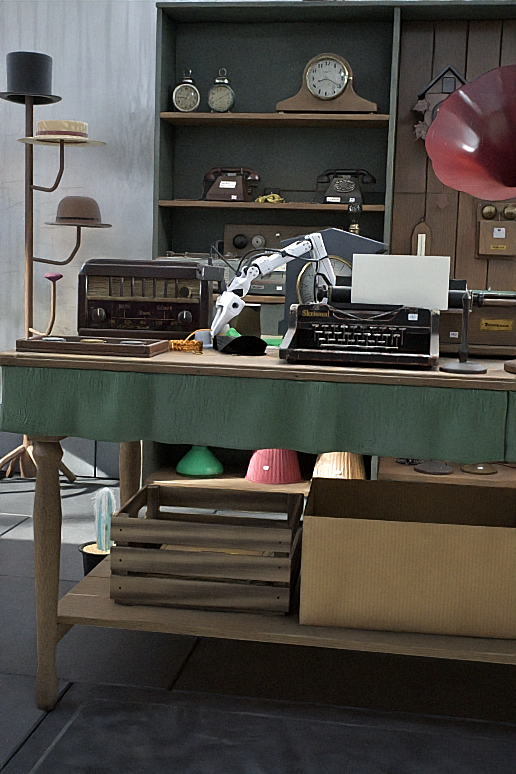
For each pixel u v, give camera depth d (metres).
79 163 4.165
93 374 1.957
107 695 2.205
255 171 4.023
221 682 2.292
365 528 2.095
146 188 4.134
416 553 2.089
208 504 2.515
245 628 2.110
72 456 4.326
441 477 3.694
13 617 2.656
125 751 1.960
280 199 3.924
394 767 1.931
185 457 3.974
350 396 1.884
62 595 2.838
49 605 2.092
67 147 4.165
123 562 2.213
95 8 4.078
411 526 2.084
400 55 3.851
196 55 4.005
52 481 2.061
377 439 1.883
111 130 4.128
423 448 1.876
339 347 1.953
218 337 2.175
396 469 3.799
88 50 4.103
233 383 1.915
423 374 1.864
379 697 2.239
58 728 2.045
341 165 3.967
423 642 2.064
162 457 4.135
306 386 1.894
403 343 2.089
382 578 2.104
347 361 1.933
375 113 3.804
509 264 3.879
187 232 4.096
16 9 4.129
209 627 2.110
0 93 3.807
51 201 4.204
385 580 2.104
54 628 2.110
